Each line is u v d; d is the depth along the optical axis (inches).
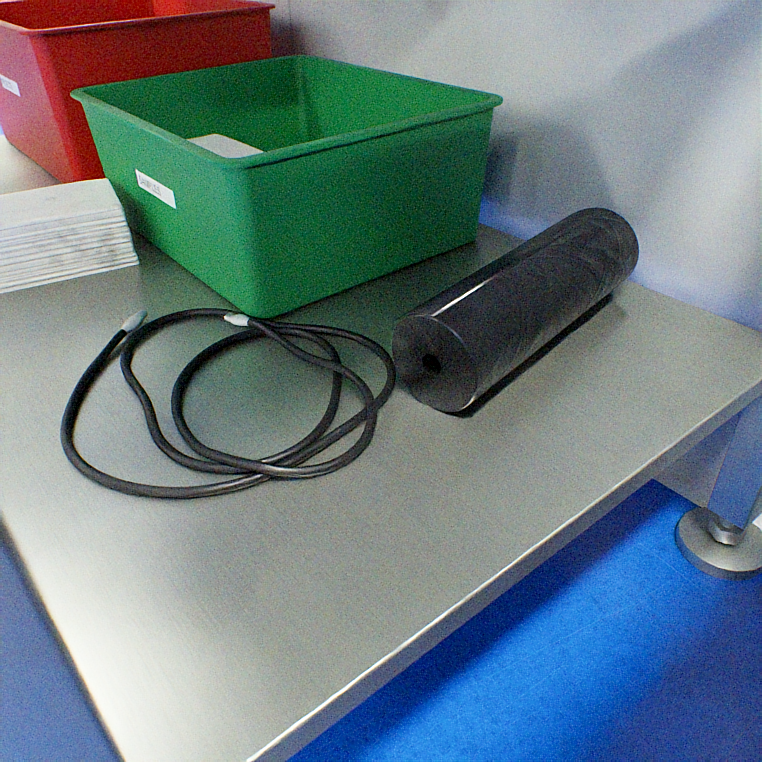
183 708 11.35
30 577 6.12
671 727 19.40
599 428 17.16
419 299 23.17
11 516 15.16
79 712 6.72
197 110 30.48
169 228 24.89
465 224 26.00
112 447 17.07
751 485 21.95
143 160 24.03
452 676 20.89
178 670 11.93
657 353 19.96
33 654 6.03
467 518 14.73
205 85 30.25
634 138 24.29
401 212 23.54
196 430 17.54
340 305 22.97
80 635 12.57
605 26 23.56
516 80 27.41
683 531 24.75
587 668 20.98
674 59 22.11
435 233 25.17
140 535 14.59
